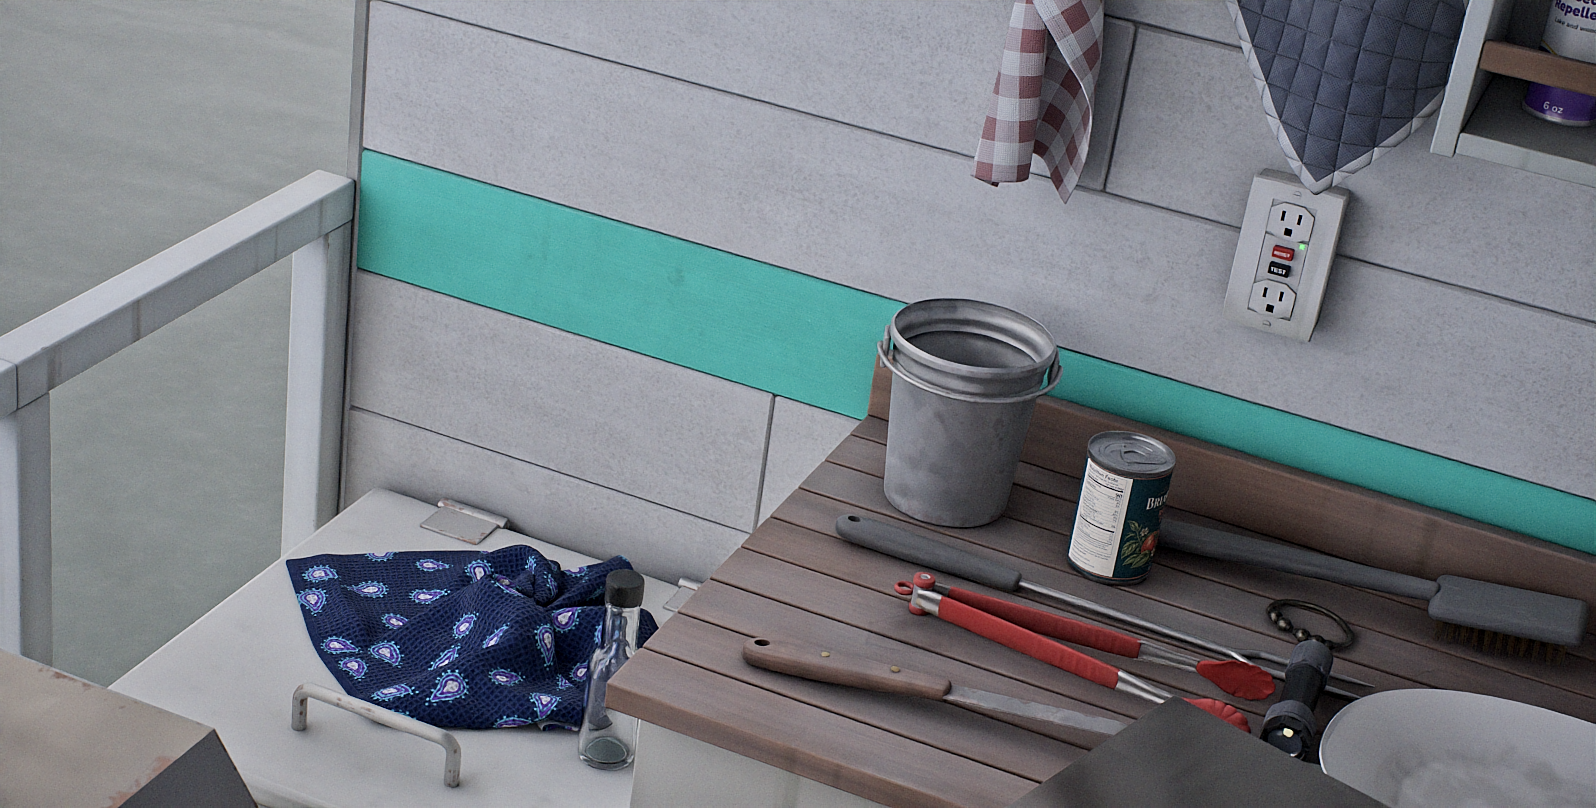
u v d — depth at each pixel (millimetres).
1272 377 1975
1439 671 1849
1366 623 1899
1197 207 1944
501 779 1964
